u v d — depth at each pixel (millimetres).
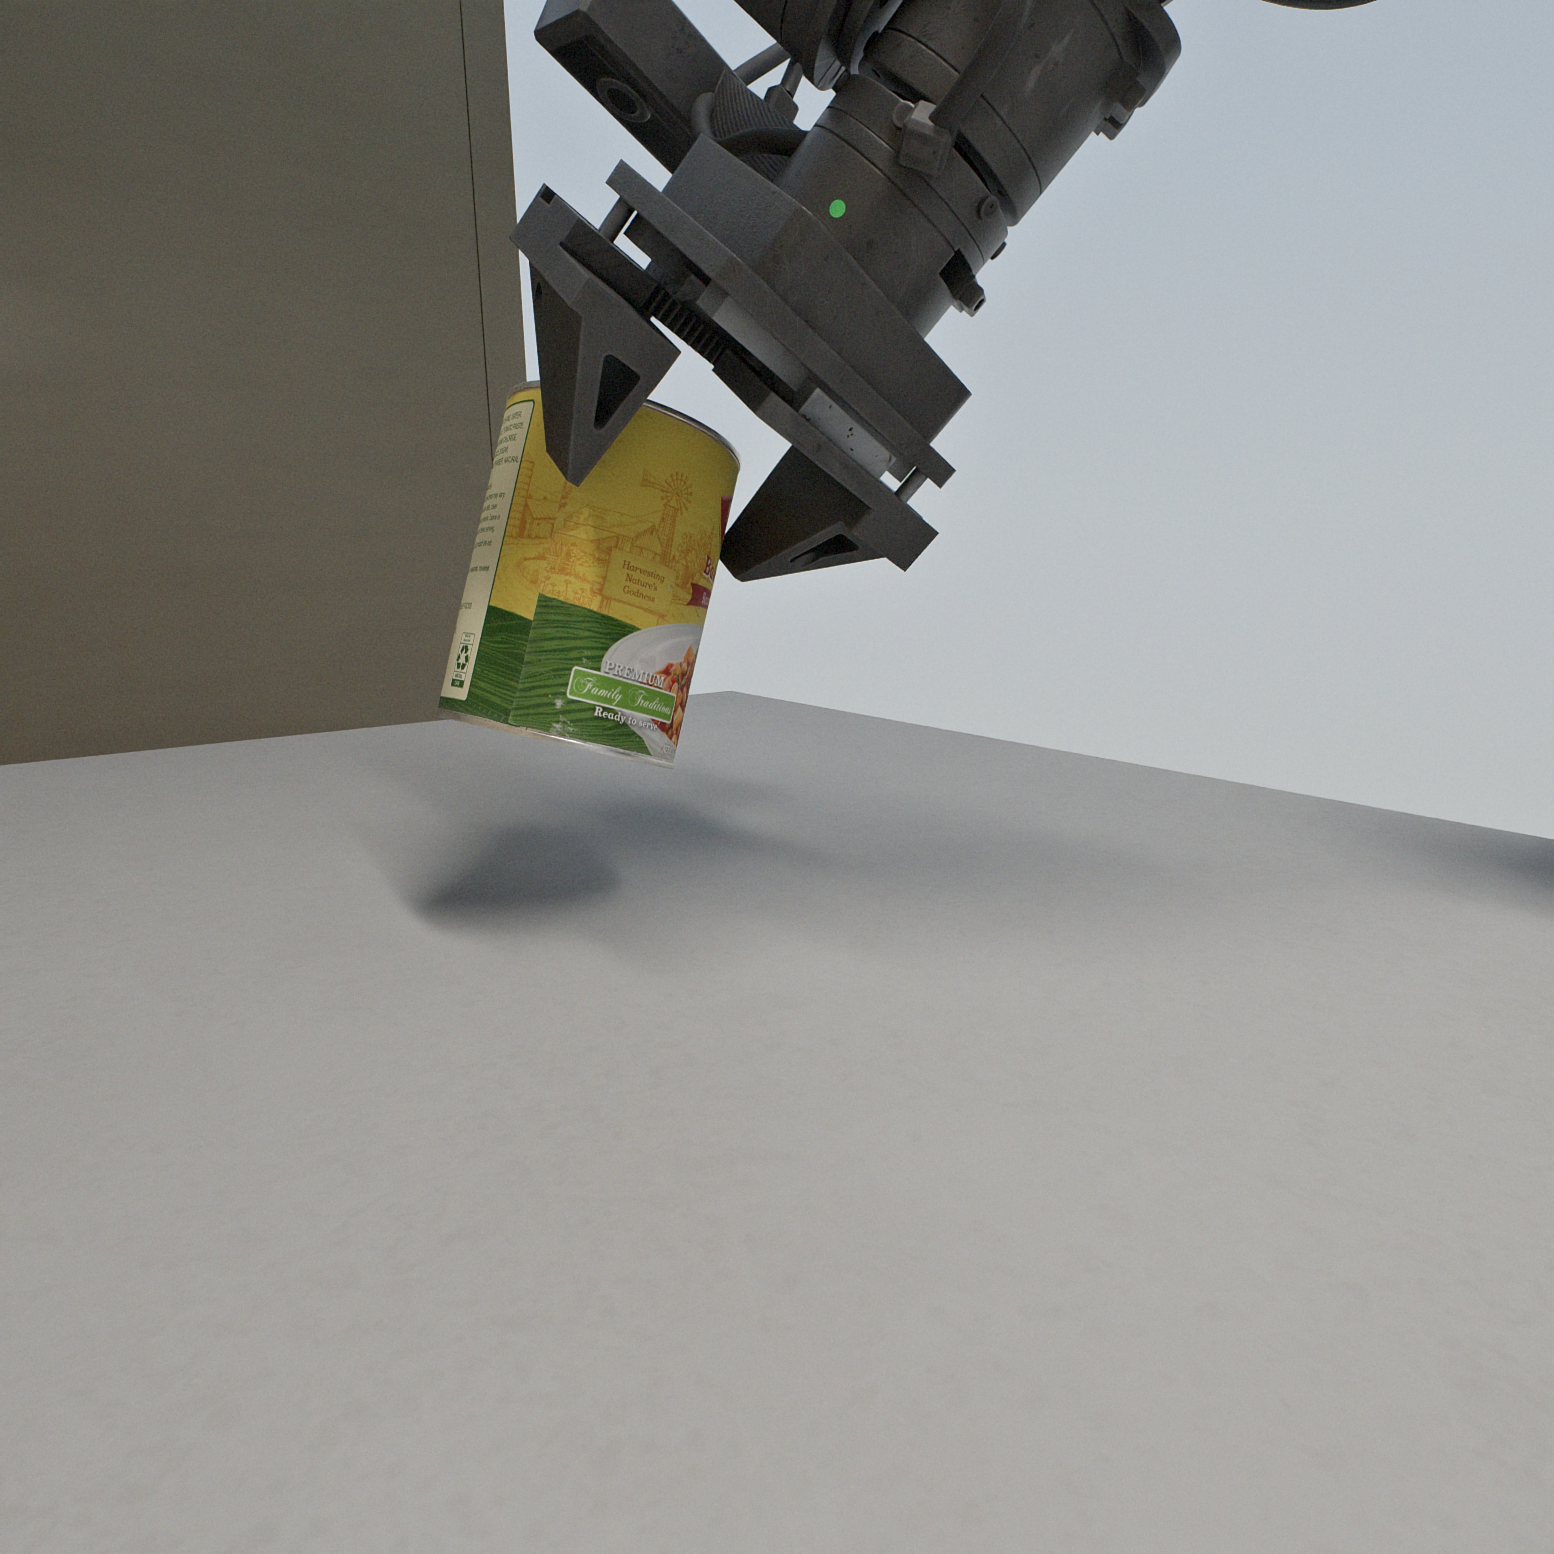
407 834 429
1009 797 485
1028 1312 156
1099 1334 151
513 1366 146
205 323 2368
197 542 2437
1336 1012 256
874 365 262
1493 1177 188
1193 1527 121
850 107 244
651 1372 145
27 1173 193
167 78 2244
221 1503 125
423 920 327
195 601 2456
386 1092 222
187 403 2375
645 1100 218
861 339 254
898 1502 125
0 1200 185
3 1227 178
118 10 2173
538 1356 148
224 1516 124
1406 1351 148
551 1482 128
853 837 419
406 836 426
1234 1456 131
